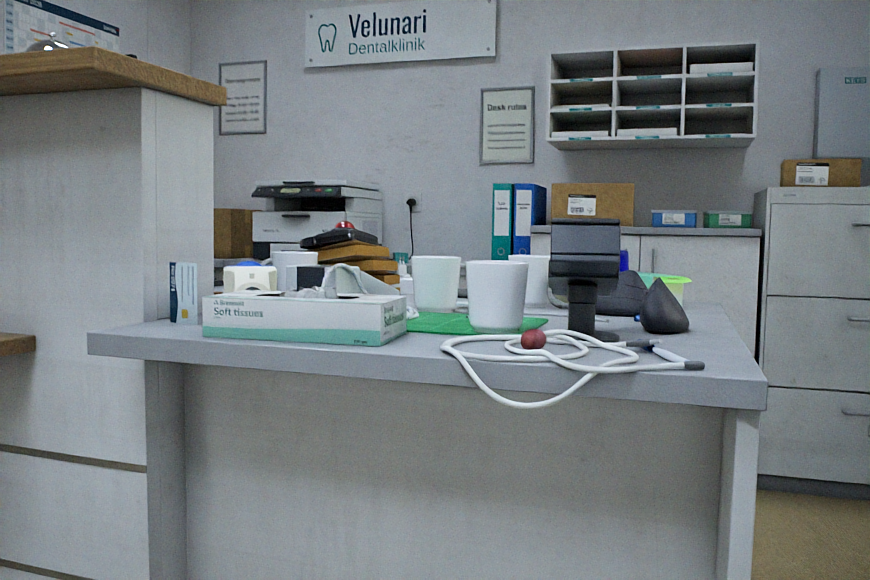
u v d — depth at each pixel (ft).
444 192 10.754
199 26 11.862
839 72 8.796
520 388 2.518
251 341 2.903
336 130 11.225
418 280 3.996
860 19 8.932
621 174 9.957
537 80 10.226
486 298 3.116
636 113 9.122
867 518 7.490
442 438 3.319
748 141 8.823
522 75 10.286
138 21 10.750
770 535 7.058
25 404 3.699
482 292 3.121
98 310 3.512
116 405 3.515
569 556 3.171
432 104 10.723
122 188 3.421
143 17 10.847
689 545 3.010
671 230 8.339
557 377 2.476
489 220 10.571
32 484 3.721
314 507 3.548
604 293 3.265
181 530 3.752
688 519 3.005
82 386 3.573
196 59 11.919
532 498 3.206
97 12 9.978
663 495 3.030
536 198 9.401
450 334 3.171
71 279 3.551
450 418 3.300
